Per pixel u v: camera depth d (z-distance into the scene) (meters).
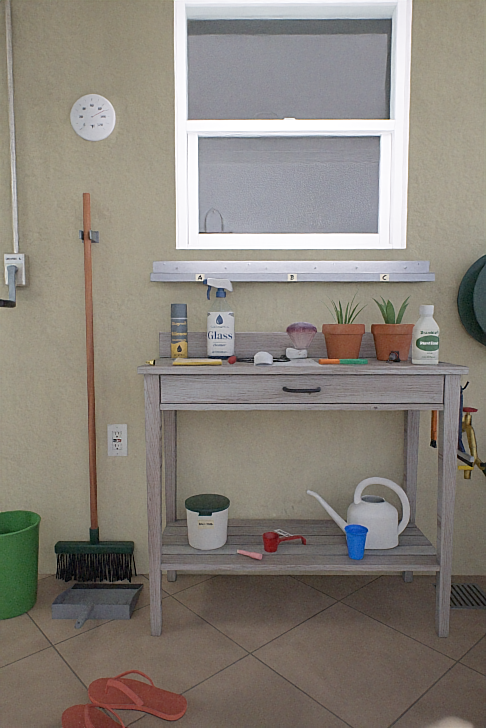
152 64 1.704
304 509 1.819
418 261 1.744
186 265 1.752
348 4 1.749
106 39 1.699
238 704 1.212
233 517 1.824
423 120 1.710
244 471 1.810
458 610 1.609
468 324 1.714
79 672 1.323
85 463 1.813
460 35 1.688
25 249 1.755
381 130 1.777
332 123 1.774
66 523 1.831
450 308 1.759
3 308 1.772
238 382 1.409
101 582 1.783
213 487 1.816
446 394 1.404
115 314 1.770
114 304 1.768
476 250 1.743
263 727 1.143
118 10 1.691
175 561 1.476
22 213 1.746
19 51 1.704
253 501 1.818
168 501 1.761
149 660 1.370
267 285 1.758
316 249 1.747
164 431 1.740
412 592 1.717
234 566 1.457
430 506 1.814
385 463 1.804
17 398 1.796
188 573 1.841
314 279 1.701
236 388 1.410
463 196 1.729
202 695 1.241
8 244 1.754
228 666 1.346
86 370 1.787
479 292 1.587
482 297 1.588
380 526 1.547
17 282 1.720
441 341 1.768
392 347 1.579
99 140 1.723
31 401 1.797
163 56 1.701
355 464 1.805
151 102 1.713
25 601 1.589
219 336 1.639
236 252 1.750
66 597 1.678
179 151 1.782
